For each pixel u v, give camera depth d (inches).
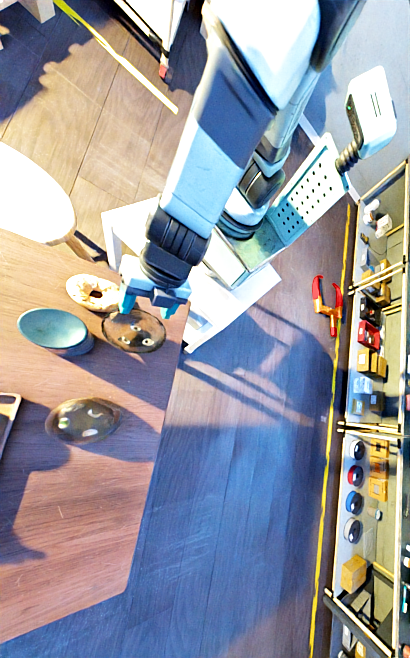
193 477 46.79
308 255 77.91
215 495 49.94
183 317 23.61
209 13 50.97
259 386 60.09
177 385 45.48
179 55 49.20
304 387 72.94
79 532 17.28
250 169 17.21
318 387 78.14
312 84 10.87
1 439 14.79
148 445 20.79
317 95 70.86
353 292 92.64
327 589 73.74
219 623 49.12
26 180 22.63
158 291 14.23
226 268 24.97
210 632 47.65
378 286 98.95
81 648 33.92
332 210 90.42
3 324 15.19
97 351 18.57
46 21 34.67
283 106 9.00
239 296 31.65
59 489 16.65
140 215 23.50
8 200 21.76
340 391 87.87
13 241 15.69
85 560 17.44
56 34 35.39
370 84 13.05
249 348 58.42
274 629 59.54
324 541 76.21
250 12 6.81
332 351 85.35
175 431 44.77
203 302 27.87
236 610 52.12
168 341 22.45
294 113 11.65
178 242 11.83
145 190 43.16
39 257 16.52
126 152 41.26
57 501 16.55
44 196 23.46
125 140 41.25
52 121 34.58
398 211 108.38
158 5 41.45
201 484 47.88
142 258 12.60
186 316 23.83
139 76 43.40
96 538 17.95
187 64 50.40
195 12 52.41
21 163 22.42
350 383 83.48
